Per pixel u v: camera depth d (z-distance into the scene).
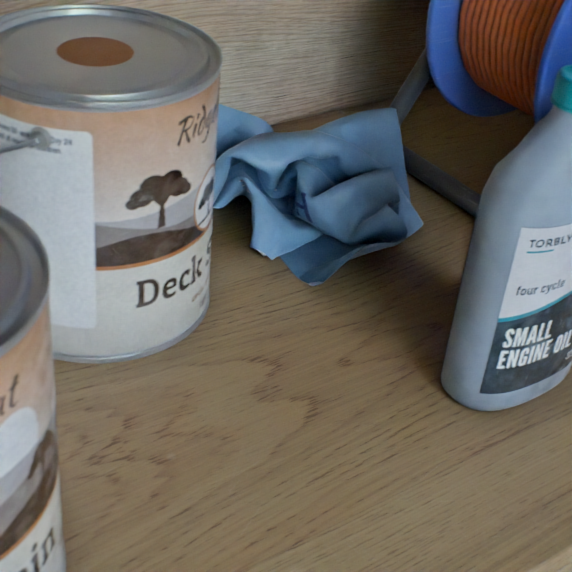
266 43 0.977
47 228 0.625
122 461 0.610
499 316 0.628
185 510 0.583
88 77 0.608
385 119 0.918
